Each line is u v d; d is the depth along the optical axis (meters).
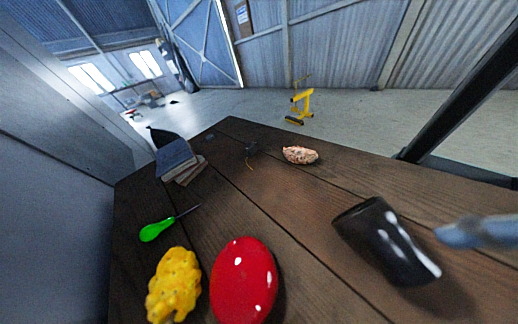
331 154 0.352
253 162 0.400
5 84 0.498
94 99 1.535
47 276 0.232
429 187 0.239
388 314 0.151
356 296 0.166
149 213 0.344
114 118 1.643
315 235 0.224
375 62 1.768
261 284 0.163
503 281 0.150
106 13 4.138
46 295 0.216
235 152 0.460
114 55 5.004
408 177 0.261
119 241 0.302
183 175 0.378
